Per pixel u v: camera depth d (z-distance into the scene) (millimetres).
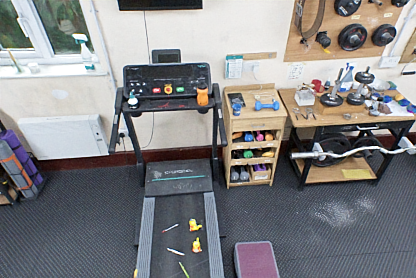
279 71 2509
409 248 2397
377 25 2312
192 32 2212
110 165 3016
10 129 2641
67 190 2814
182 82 2064
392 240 2443
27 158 2631
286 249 2371
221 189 2813
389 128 2354
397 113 2301
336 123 2228
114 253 2347
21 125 2506
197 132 2874
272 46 2351
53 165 2937
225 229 2497
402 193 2798
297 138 2795
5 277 2235
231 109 2314
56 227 2523
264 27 2243
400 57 2496
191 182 2627
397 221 2575
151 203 2521
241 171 2818
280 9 2168
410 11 2278
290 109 2346
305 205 2685
